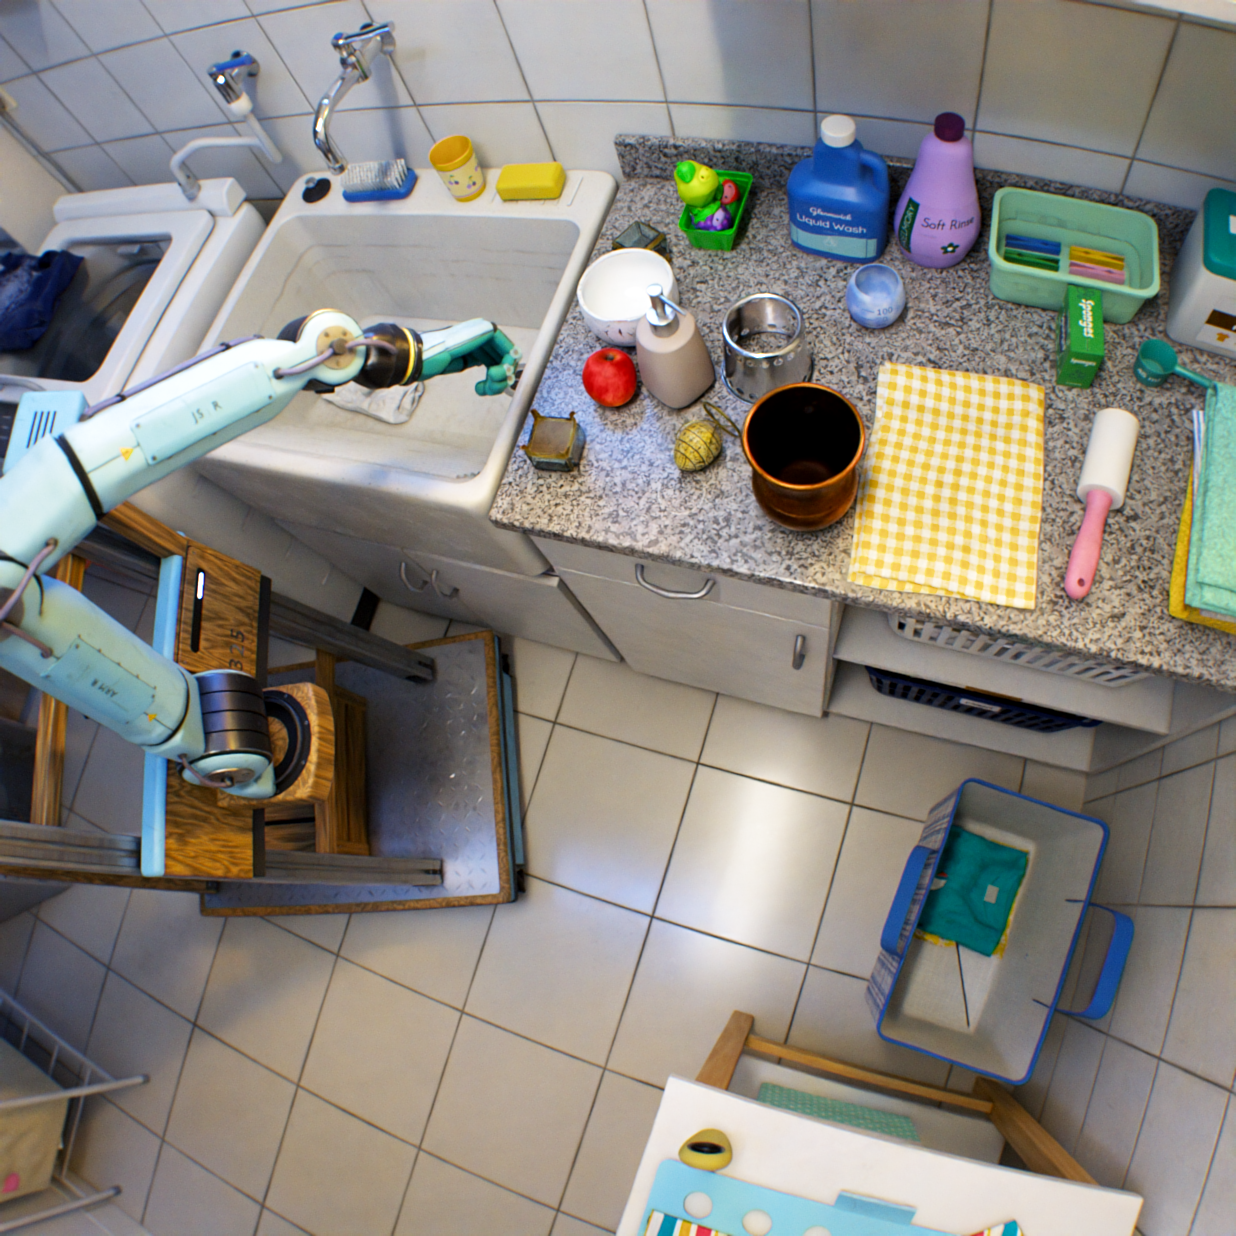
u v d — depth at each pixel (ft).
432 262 4.345
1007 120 2.745
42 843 2.704
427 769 5.399
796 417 2.717
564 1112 4.986
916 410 2.946
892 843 5.118
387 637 6.440
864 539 2.831
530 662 6.098
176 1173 5.335
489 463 3.302
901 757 5.284
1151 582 2.558
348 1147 5.176
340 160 3.248
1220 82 2.188
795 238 3.268
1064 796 4.944
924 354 3.033
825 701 5.025
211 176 4.553
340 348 2.323
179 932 6.013
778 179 3.402
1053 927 3.988
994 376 2.911
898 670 3.974
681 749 5.640
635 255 3.212
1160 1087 2.649
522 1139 4.976
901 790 5.215
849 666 5.277
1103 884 4.082
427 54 3.291
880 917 4.982
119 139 4.337
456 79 3.407
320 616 4.607
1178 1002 2.767
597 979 5.246
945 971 4.765
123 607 7.227
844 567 2.833
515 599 4.836
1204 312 2.592
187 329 4.021
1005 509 2.752
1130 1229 2.264
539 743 5.879
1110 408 2.790
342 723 5.290
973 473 2.821
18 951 6.301
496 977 5.391
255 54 3.471
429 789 5.350
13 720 7.152
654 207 3.577
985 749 5.169
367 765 5.505
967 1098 4.023
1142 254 2.817
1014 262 3.056
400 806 5.356
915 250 3.064
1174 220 2.767
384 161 3.932
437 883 5.052
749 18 2.711
